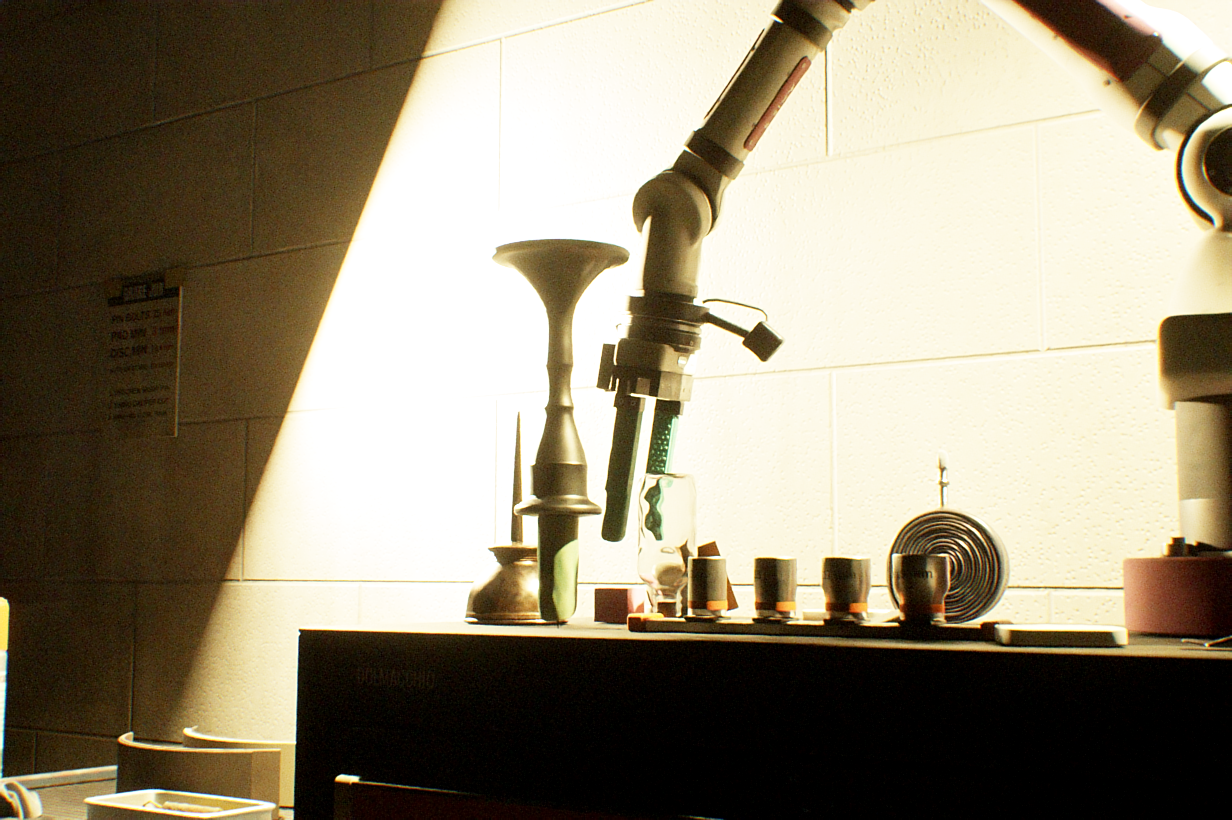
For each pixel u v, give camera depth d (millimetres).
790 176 1528
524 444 1693
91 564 2118
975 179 1413
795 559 960
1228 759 717
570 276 1050
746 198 1555
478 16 1793
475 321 1751
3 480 2257
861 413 1458
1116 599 1303
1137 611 974
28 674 2178
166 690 2002
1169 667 736
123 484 2094
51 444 2197
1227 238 969
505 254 1050
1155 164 1318
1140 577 971
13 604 2214
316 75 1945
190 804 1440
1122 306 1323
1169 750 732
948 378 1410
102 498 2118
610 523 1156
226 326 2001
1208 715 724
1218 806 718
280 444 1920
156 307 2078
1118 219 1332
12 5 2360
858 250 1476
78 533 2142
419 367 1795
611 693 909
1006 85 1404
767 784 847
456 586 1731
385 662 1008
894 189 1460
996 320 1388
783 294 1520
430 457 1772
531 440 1688
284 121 1972
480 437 1731
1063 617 1328
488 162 1762
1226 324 897
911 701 806
